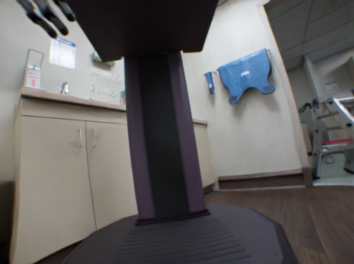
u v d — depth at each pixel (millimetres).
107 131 961
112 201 885
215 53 1972
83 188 772
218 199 1534
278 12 2115
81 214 730
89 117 881
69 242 657
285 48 3031
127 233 463
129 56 637
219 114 1928
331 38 2863
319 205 919
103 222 809
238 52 1783
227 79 1753
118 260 320
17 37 1051
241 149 1749
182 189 566
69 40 1349
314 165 1475
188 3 419
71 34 1372
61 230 645
